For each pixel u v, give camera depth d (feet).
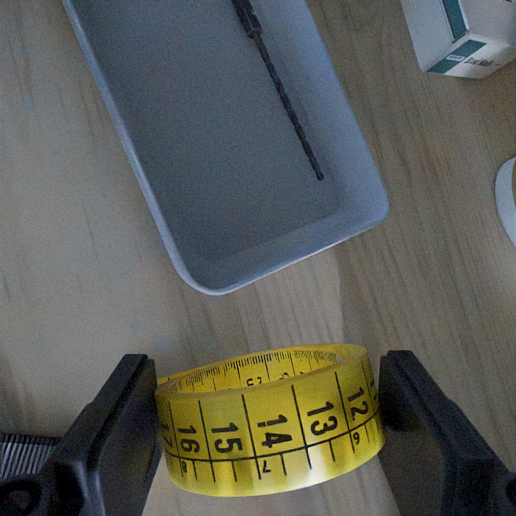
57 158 0.415
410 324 0.606
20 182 0.394
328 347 0.383
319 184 0.564
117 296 0.415
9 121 0.400
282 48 0.581
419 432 0.251
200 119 0.494
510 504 0.191
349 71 0.658
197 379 0.408
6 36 0.416
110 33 0.460
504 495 0.196
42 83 0.423
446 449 0.222
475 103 0.823
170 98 0.480
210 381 0.422
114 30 0.464
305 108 0.580
